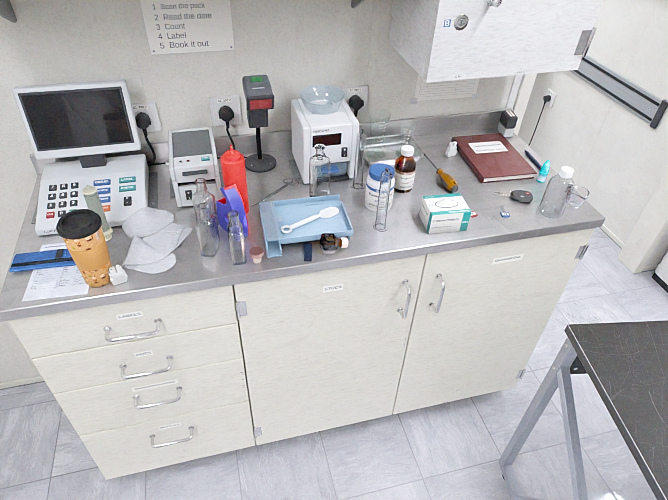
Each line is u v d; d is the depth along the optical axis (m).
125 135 1.268
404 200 1.339
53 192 1.236
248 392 1.474
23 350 1.815
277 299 1.210
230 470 1.703
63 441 1.762
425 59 1.185
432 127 1.596
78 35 1.193
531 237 1.281
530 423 1.519
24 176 1.387
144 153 1.407
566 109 2.895
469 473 1.722
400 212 1.299
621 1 2.429
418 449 1.779
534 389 1.979
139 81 1.297
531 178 1.436
